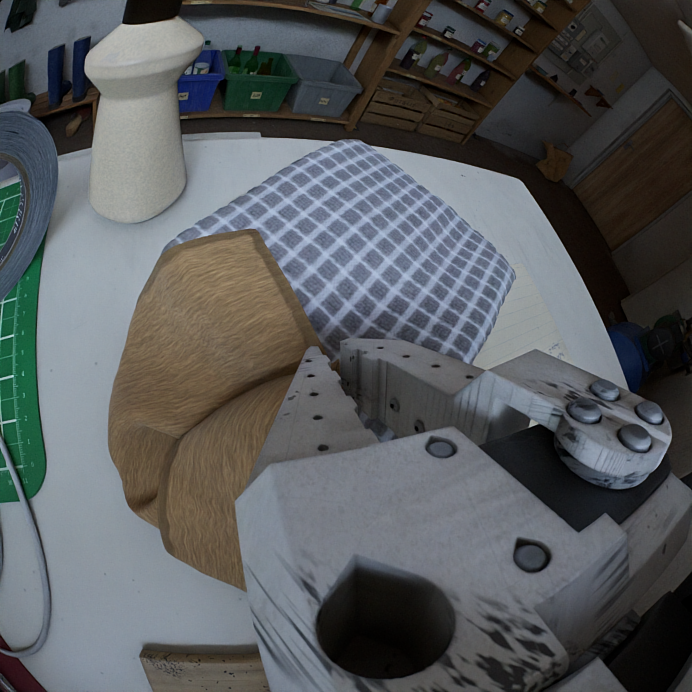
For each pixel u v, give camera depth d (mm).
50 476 121
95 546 118
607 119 2425
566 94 1808
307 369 89
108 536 124
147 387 146
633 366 1247
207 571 128
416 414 82
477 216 350
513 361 62
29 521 100
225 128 1450
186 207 215
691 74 801
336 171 182
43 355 141
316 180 176
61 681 53
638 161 2372
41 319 146
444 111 1975
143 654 95
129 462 140
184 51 105
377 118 1913
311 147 290
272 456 54
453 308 170
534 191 2592
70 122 1051
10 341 130
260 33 1276
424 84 1965
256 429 105
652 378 1844
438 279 177
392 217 184
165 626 115
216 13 1039
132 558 125
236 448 109
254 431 105
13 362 128
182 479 123
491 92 1934
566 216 2722
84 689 60
